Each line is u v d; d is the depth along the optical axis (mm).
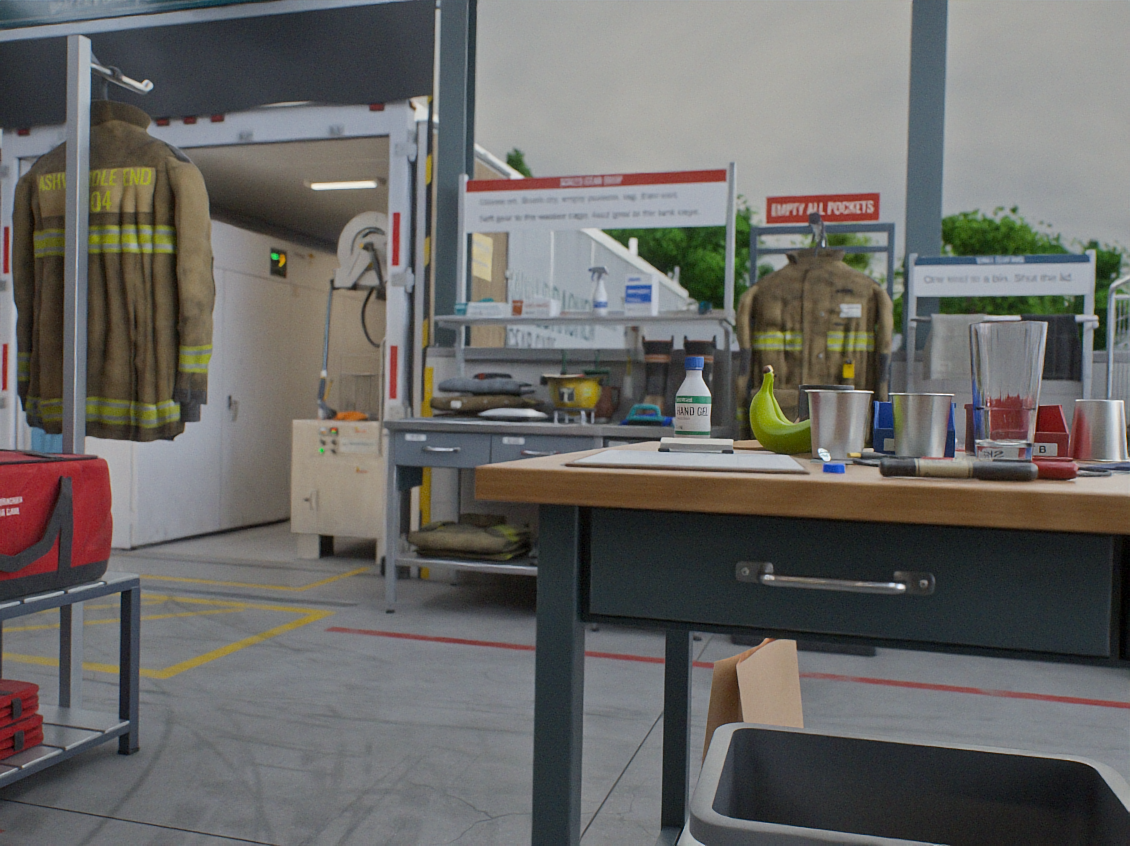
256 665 3372
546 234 7475
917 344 4398
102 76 2672
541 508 941
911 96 4394
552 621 939
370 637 3808
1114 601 827
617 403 4518
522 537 4337
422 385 5096
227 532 6689
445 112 5027
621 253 9759
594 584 932
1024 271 4182
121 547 5789
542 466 934
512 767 2479
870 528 861
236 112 5414
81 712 2554
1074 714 3027
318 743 2620
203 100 5431
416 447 4191
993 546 833
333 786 2331
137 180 2597
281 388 7160
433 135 5054
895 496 812
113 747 2556
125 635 2500
